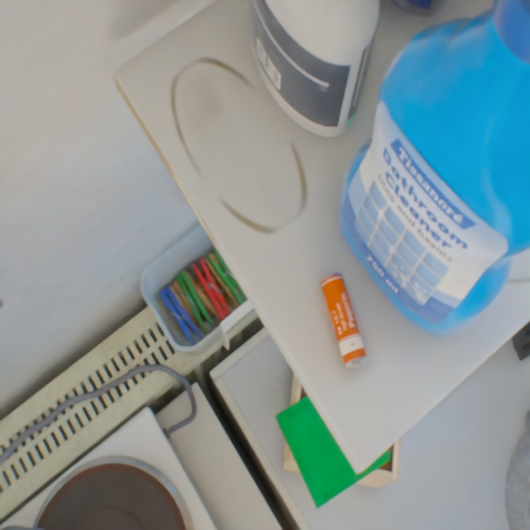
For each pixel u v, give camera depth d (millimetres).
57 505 764
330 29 364
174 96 469
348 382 416
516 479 857
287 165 456
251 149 458
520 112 247
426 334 425
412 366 419
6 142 483
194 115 465
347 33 364
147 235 754
